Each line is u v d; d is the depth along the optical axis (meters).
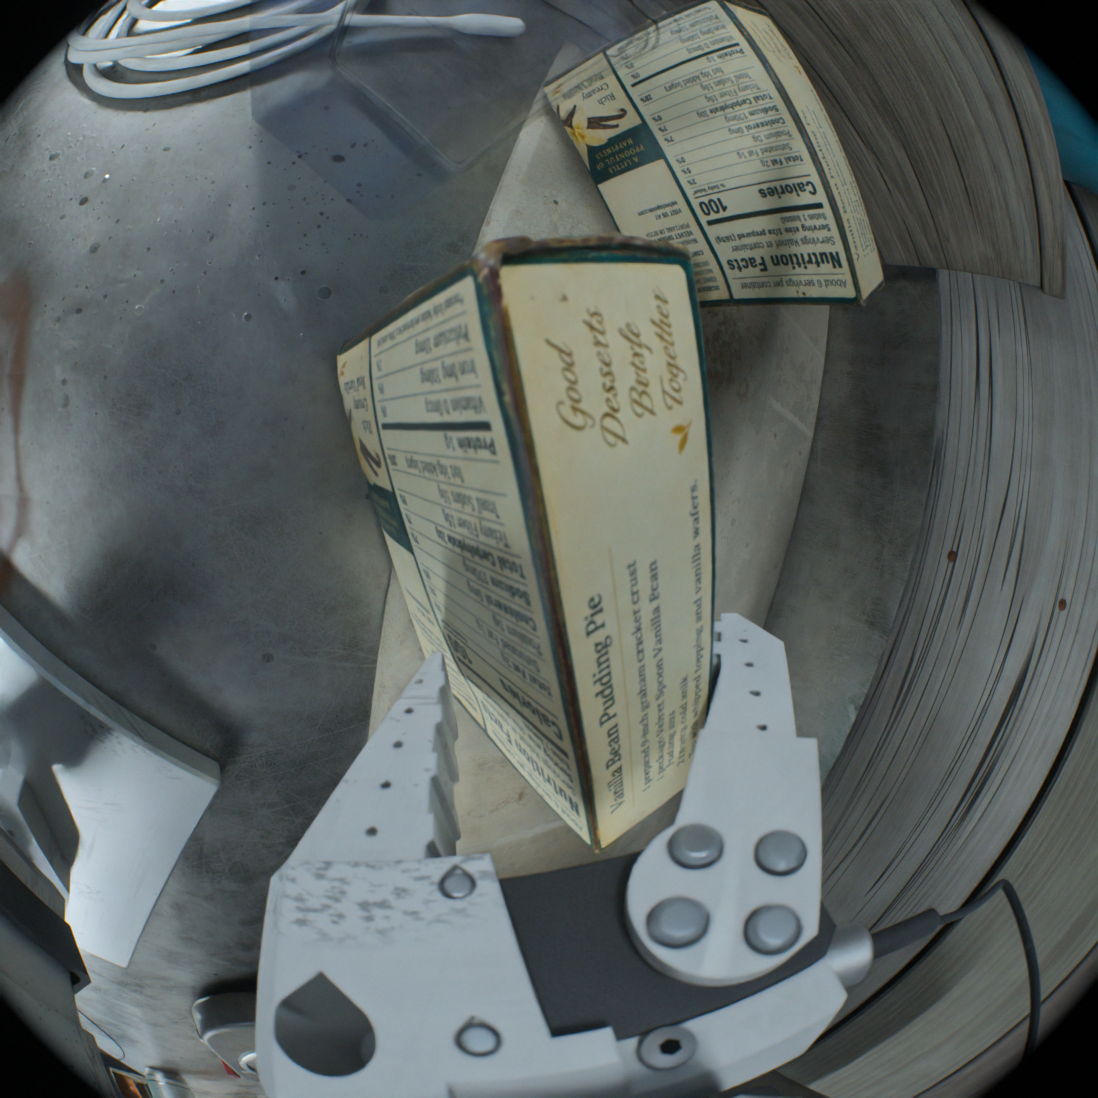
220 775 0.112
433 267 0.119
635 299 0.055
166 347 0.083
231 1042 0.092
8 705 0.056
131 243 0.065
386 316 0.073
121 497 0.086
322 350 0.110
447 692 0.096
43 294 0.050
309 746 0.136
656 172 0.113
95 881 0.073
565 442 0.055
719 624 0.105
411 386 0.067
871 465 0.246
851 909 0.205
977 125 0.052
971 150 0.071
